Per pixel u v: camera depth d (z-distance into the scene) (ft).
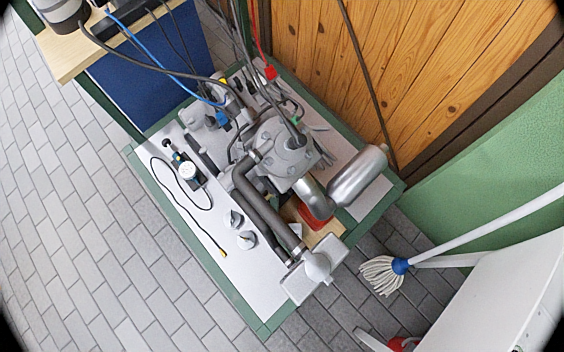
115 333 3.783
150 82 3.820
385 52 3.171
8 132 4.948
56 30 1.544
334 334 3.828
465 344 1.730
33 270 4.041
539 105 1.764
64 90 5.285
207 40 5.699
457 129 2.946
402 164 4.320
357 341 3.791
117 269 4.104
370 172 2.366
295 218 3.785
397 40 2.926
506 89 2.213
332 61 4.058
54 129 4.961
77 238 4.252
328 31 3.702
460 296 2.324
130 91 3.666
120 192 4.541
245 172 1.713
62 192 4.525
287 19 4.238
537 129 1.881
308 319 3.900
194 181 2.959
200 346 3.753
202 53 4.165
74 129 4.960
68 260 4.126
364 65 3.541
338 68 4.054
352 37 3.349
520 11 1.784
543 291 1.422
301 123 1.895
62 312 3.837
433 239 4.186
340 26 3.466
